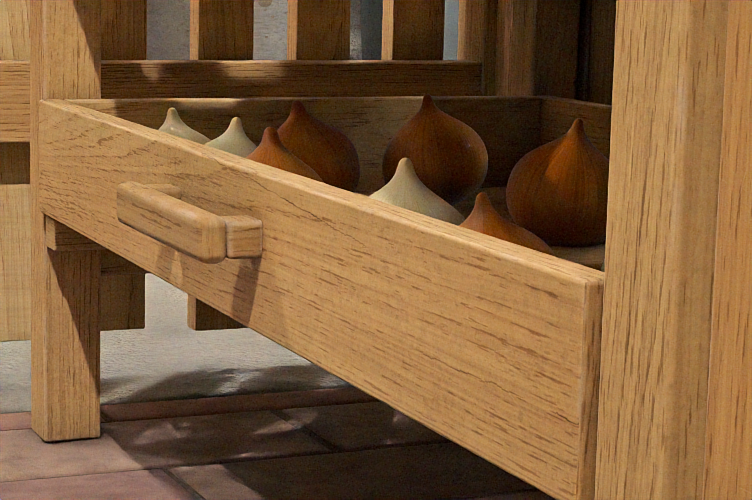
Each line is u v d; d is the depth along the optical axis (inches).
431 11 60.17
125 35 56.19
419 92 59.26
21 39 54.94
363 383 29.28
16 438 50.30
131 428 51.68
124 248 41.39
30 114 49.73
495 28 59.96
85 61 48.67
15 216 55.67
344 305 29.86
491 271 25.09
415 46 60.13
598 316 22.98
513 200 42.11
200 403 54.74
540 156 41.99
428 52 60.35
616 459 22.60
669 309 21.42
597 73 54.19
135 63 55.36
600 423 22.91
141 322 57.78
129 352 61.42
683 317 21.46
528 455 24.33
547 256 24.60
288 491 46.05
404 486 46.73
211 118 49.60
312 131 46.41
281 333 32.54
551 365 23.67
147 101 48.83
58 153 46.49
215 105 49.59
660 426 21.67
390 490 46.35
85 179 44.21
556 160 41.73
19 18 54.82
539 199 41.52
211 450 49.62
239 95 56.82
